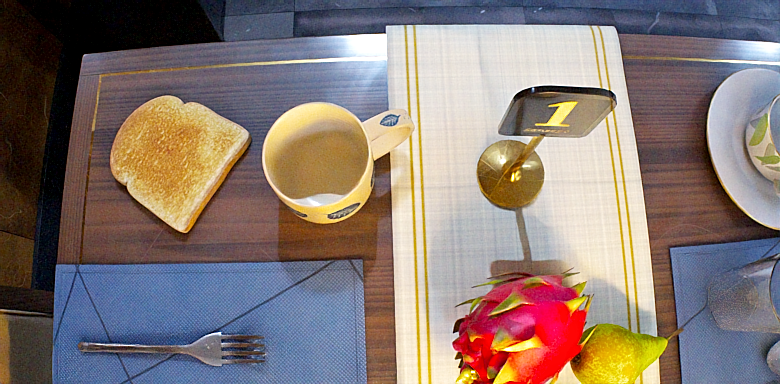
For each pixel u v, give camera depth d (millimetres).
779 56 531
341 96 523
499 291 408
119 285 478
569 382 453
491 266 480
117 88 531
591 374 398
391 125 439
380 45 536
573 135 387
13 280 1061
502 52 529
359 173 495
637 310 466
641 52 532
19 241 1093
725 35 1368
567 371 455
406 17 1384
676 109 516
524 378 374
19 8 1084
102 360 461
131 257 487
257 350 463
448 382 455
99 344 458
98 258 487
